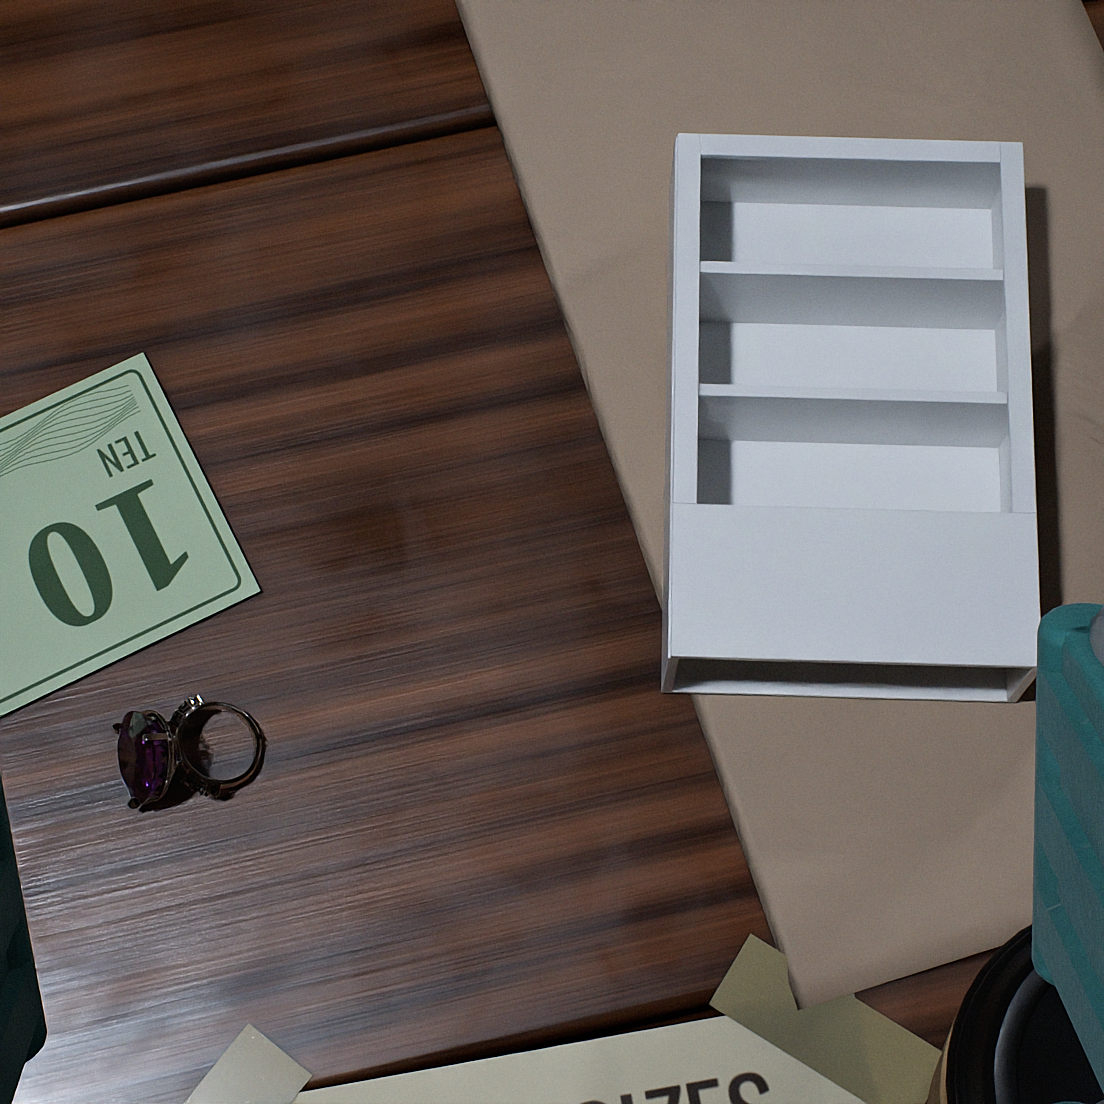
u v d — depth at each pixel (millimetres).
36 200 570
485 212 569
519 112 576
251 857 521
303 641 536
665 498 537
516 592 539
